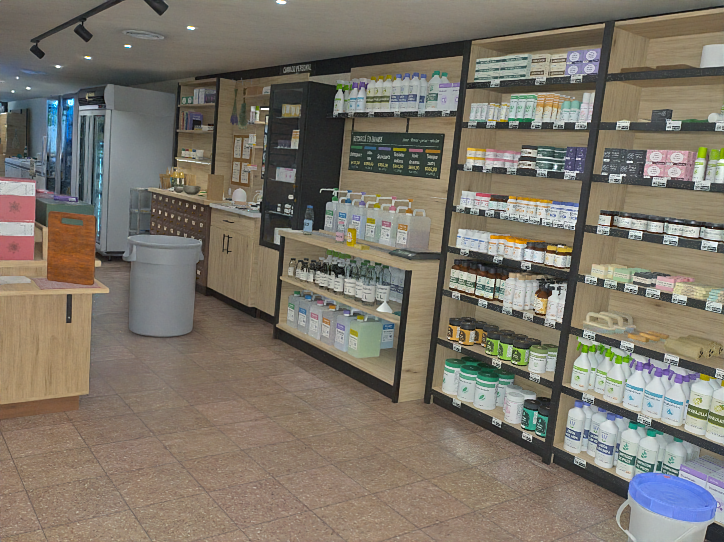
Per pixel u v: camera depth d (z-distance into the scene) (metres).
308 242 4.771
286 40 4.878
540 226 3.787
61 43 6.128
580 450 3.297
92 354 4.426
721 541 2.727
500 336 3.668
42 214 3.280
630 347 3.004
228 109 6.887
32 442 3.069
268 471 3.007
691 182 2.773
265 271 5.654
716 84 2.987
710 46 2.740
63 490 2.675
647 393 2.969
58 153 9.743
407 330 4.007
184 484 2.817
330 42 4.790
